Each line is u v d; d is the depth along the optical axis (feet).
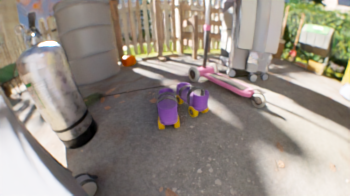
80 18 2.200
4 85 2.824
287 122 1.403
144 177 0.952
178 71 3.620
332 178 0.493
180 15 5.488
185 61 4.836
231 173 0.933
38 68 0.621
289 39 7.051
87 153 1.133
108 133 1.443
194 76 2.730
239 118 1.610
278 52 6.728
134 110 1.901
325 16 3.318
